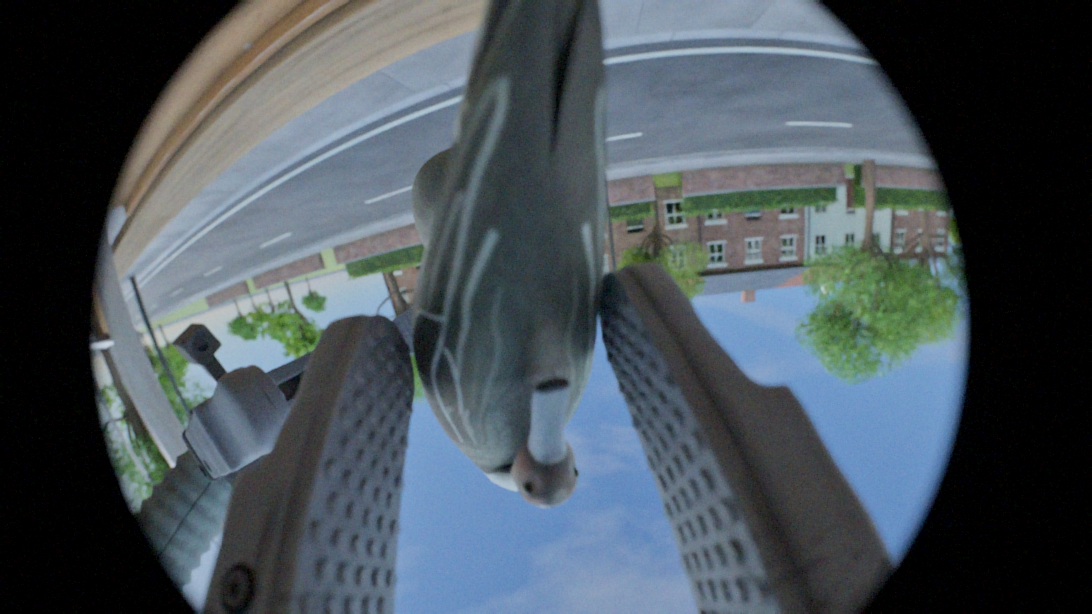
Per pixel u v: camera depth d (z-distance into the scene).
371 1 0.226
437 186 0.089
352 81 0.372
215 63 0.235
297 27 0.232
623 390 0.059
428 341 0.053
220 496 0.169
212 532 0.153
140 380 0.543
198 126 0.316
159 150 0.329
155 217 0.496
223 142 0.376
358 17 0.241
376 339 0.053
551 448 0.051
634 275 0.052
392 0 0.232
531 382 0.055
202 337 0.156
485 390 0.055
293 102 0.364
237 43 0.225
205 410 0.069
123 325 0.504
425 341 0.054
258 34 0.230
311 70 0.307
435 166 0.087
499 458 0.081
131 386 0.513
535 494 0.053
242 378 0.061
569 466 0.054
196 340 0.152
